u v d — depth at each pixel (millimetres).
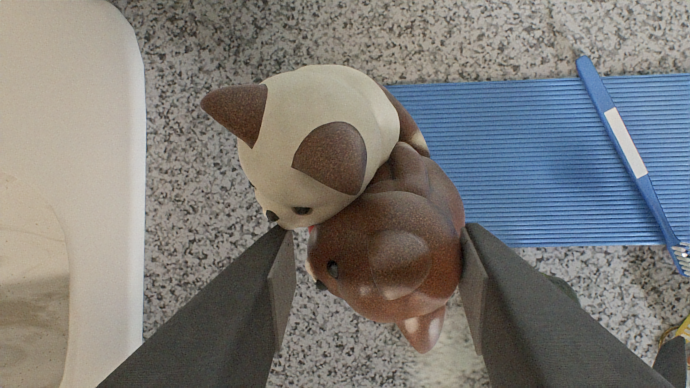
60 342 508
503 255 114
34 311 514
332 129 109
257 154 116
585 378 73
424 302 120
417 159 154
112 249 371
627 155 349
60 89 365
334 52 368
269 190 119
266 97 116
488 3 359
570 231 362
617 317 368
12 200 509
